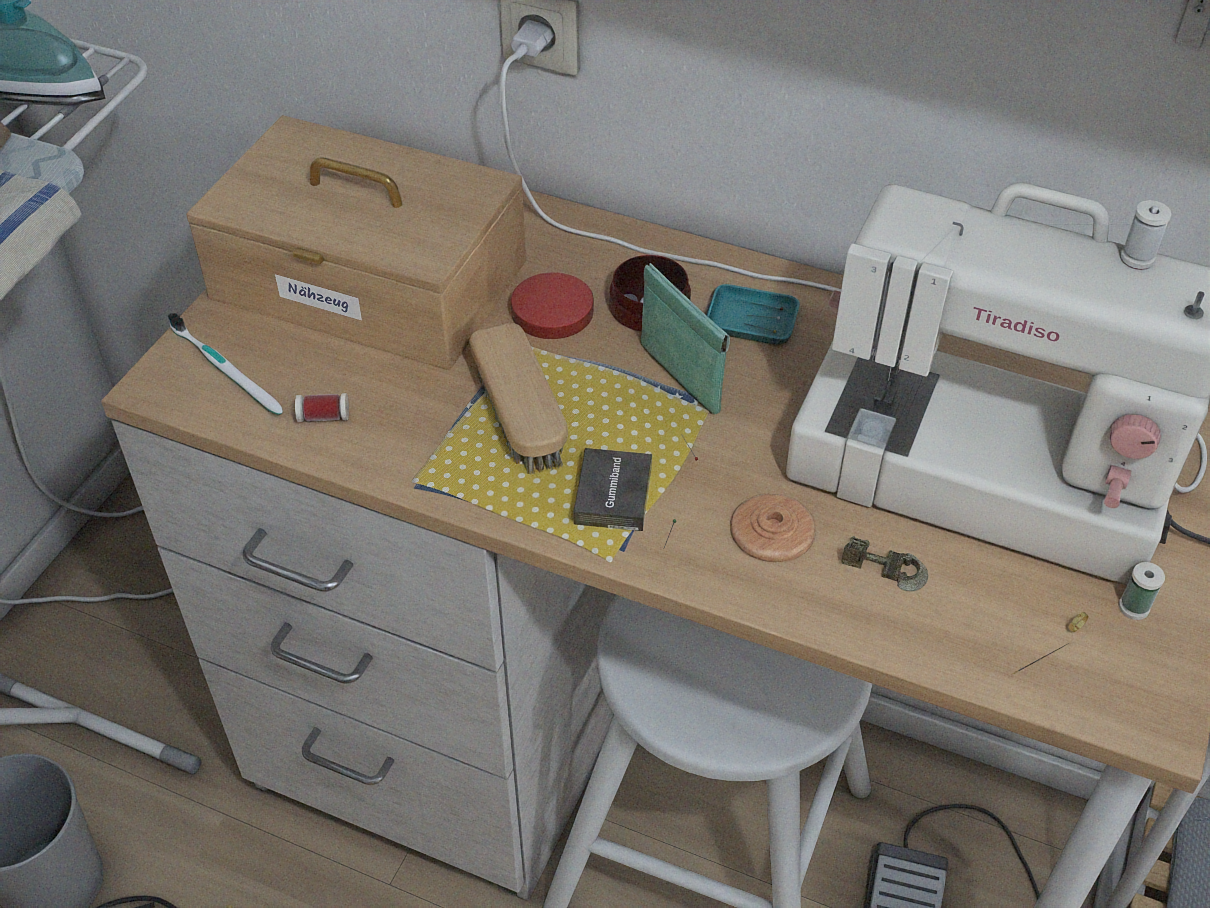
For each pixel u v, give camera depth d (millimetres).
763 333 1393
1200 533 1230
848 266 1098
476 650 1374
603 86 1418
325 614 1447
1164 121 1205
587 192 1523
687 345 1303
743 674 1492
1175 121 1201
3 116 1799
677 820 1869
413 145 1578
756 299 1423
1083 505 1153
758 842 1849
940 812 1878
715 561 1208
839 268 1456
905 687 1137
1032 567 1205
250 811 1875
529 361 1310
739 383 1351
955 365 1262
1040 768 1882
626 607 1547
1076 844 1241
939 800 1890
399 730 1562
